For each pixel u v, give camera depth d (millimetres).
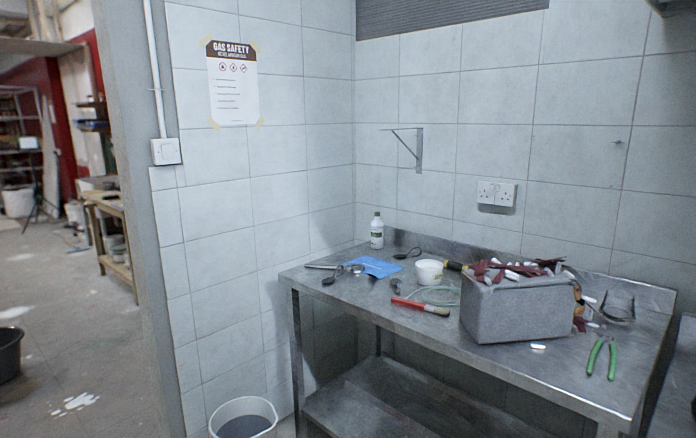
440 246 1773
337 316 2203
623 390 919
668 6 1155
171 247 1473
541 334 1115
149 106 1349
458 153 1695
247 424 1767
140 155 1354
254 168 1671
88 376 2381
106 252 4018
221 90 1509
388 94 1880
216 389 1716
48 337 2810
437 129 1741
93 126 4230
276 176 1757
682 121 1184
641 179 1278
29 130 7878
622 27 1237
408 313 1287
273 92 1675
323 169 1949
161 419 1644
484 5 1509
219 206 1585
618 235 1351
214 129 1517
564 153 1416
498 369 1023
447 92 1675
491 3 1494
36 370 2445
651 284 1314
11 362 2326
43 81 5622
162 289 1486
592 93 1323
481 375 1828
